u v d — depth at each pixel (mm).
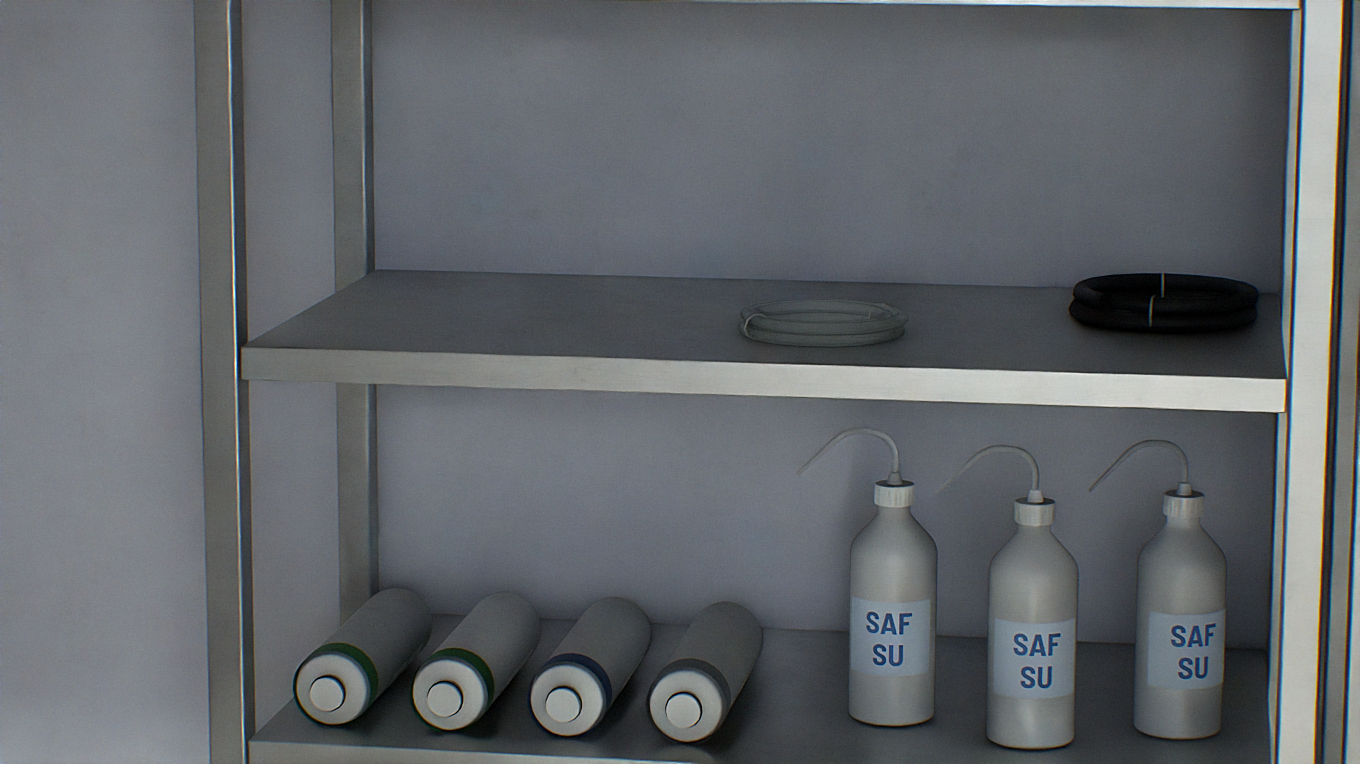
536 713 2757
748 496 3114
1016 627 2710
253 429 3180
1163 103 2991
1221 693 2770
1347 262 2953
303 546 3192
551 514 3148
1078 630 3086
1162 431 3042
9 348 3205
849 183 3049
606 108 3072
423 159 3108
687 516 3127
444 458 3155
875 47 3023
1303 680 2599
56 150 3163
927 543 2783
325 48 3105
